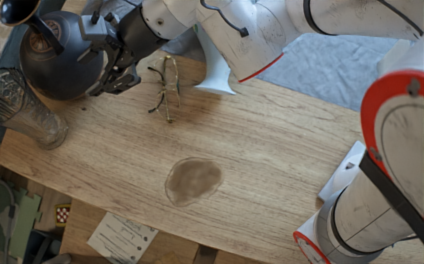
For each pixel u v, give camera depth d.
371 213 0.292
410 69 0.142
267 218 0.710
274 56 0.504
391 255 0.683
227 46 0.506
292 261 0.685
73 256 0.953
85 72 0.675
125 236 0.971
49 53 0.618
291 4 0.493
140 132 0.758
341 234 0.400
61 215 1.335
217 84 0.710
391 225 0.273
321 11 0.435
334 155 0.746
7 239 1.357
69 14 0.658
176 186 0.727
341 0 0.395
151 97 0.779
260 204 0.718
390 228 0.279
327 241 0.460
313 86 0.788
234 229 0.704
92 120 0.764
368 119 0.190
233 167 0.738
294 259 0.686
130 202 0.717
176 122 0.764
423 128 0.149
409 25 0.312
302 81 0.791
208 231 0.703
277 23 0.503
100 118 0.765
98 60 0.705
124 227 0.978
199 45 0.813
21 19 0.543
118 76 0.595
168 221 0.707
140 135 0.756
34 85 0.660
